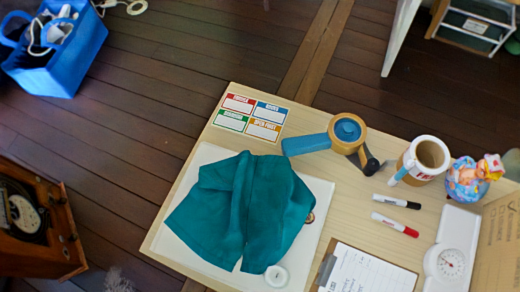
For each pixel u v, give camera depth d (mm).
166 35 2062
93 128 1788
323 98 1778
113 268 1447
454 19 1761
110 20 2179
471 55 1866
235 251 726
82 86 1930
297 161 831
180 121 1768
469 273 647
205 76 1889
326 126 869
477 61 1844
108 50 2046
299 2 2121
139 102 1842
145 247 758
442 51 1887
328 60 1890
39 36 1789
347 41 1948
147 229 1523
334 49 1924
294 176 799
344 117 817
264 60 1914
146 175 1643
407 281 686
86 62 1956
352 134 805
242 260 721
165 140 1723
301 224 732
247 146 857
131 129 1767
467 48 1881
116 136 1755
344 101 1763
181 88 1863
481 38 1761
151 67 1950
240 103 913
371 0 2104
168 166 1657
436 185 781
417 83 1792
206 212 772
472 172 692
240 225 729
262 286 697
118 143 1734
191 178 815
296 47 1945
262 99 917
